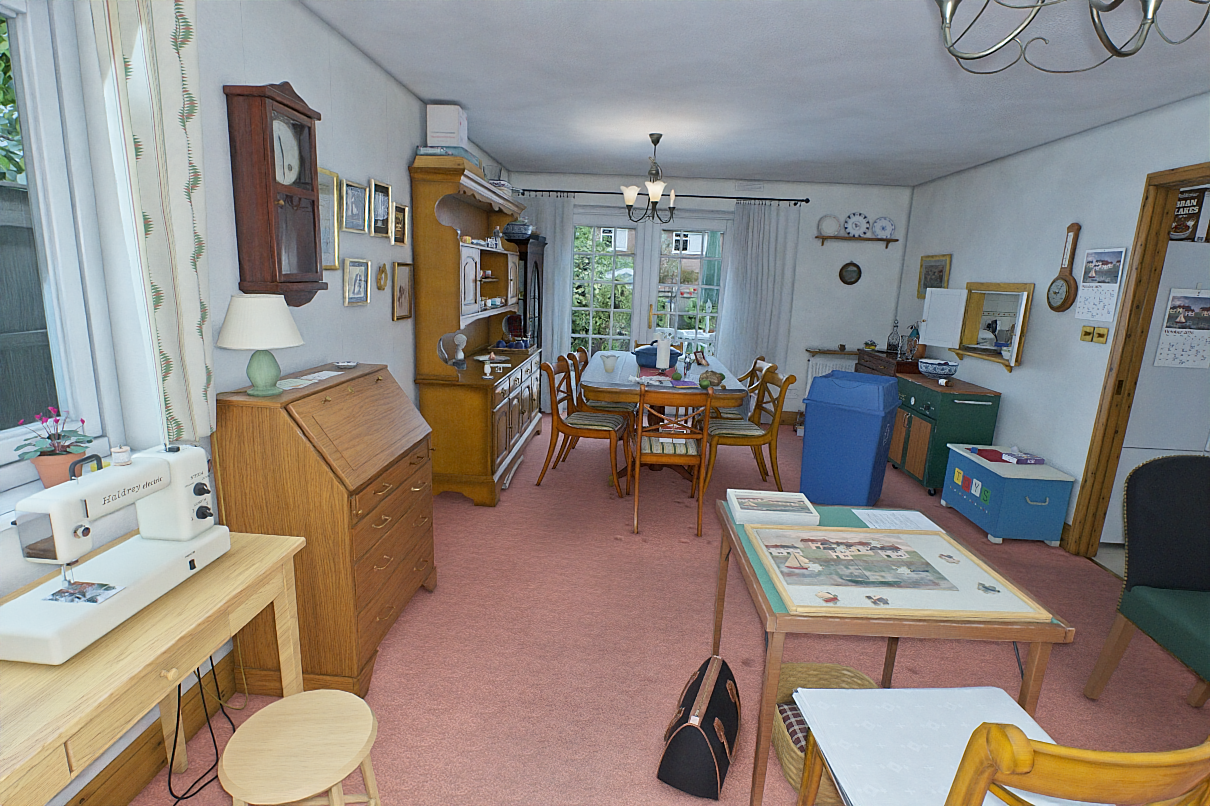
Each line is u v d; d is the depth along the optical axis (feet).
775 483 13.989
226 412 5.757
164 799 5.086
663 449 11.168
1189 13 6.223
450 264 11.032
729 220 19.015
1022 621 4.412
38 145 4.496
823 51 7.908
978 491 11.686
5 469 4.303
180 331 4.922
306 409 5.975
